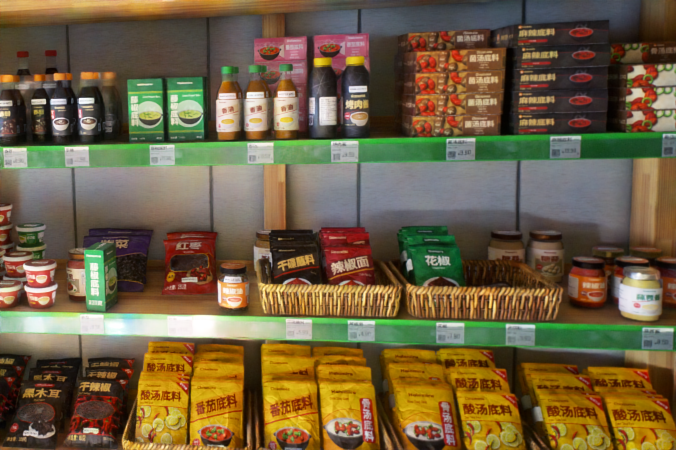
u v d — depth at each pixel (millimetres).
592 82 1475
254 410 1887
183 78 1677
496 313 1557
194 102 1679
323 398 1795
